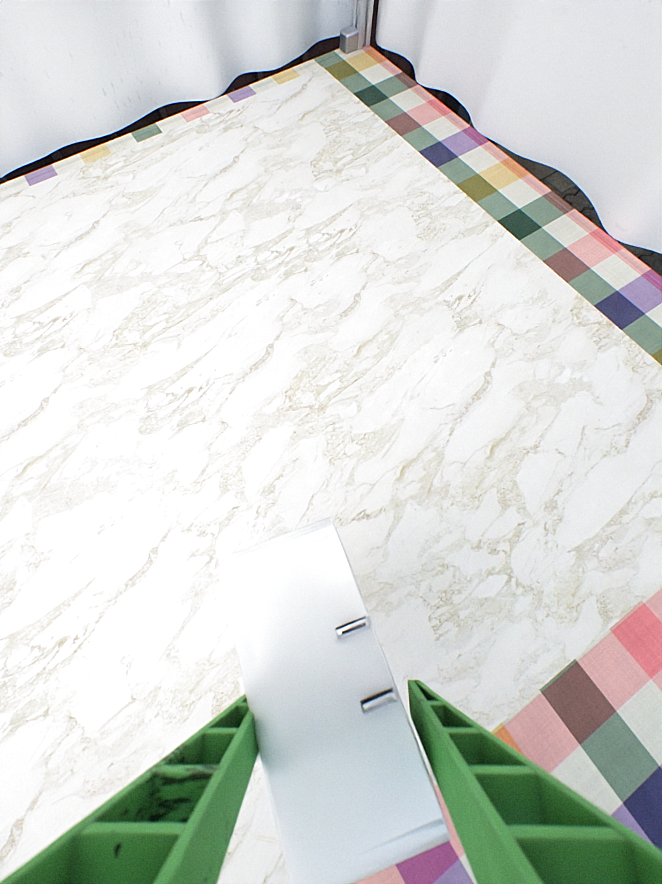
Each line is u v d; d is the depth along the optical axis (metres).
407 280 0.338
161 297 0.336
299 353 0.313
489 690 0.227
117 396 0.302
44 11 0.326
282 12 0.417
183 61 0.403
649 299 0.327
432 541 0.258
